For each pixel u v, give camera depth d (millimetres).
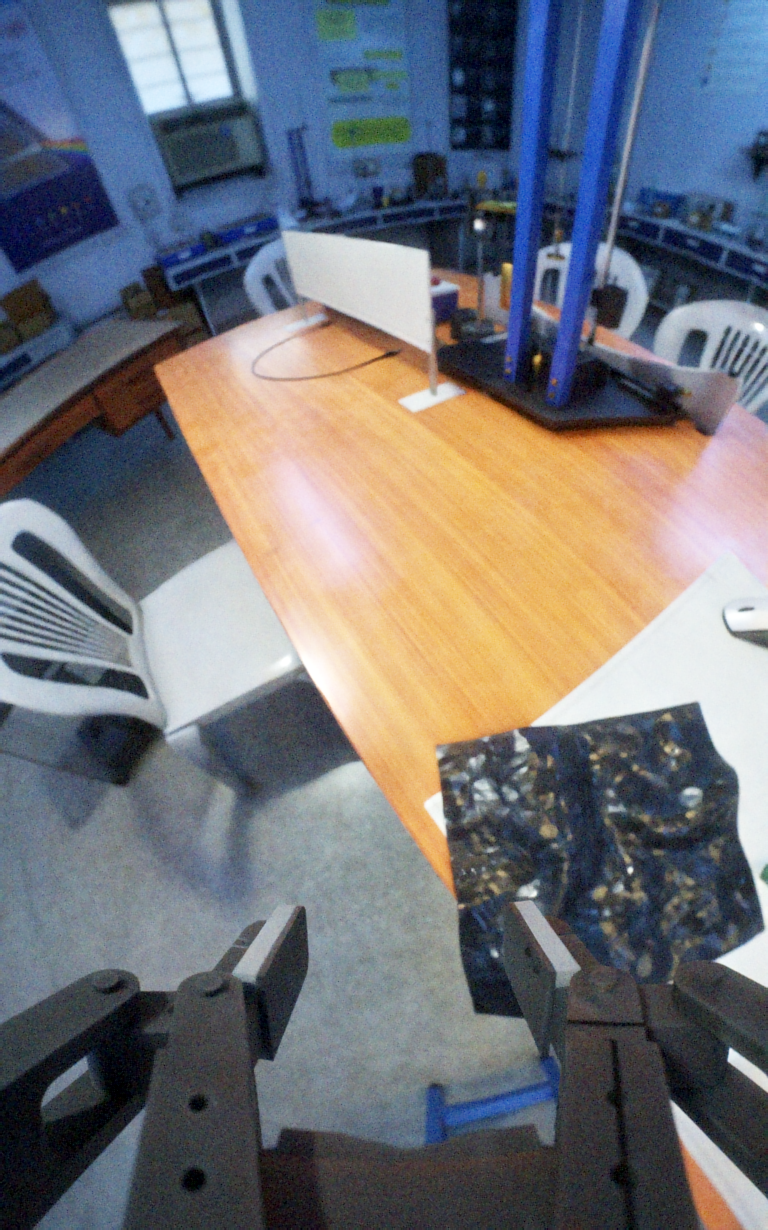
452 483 499
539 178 305
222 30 1135
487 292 703
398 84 1604
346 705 373
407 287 469
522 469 504
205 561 902
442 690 372
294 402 633
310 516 491
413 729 357
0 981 754
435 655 389
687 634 373
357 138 1839
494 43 1512
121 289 1848
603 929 248
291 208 1969
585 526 451
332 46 1291
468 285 901
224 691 742
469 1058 683
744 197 1512
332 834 994
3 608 490
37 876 934
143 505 1704
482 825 304
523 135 270
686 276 2229
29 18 670
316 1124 609
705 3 897
